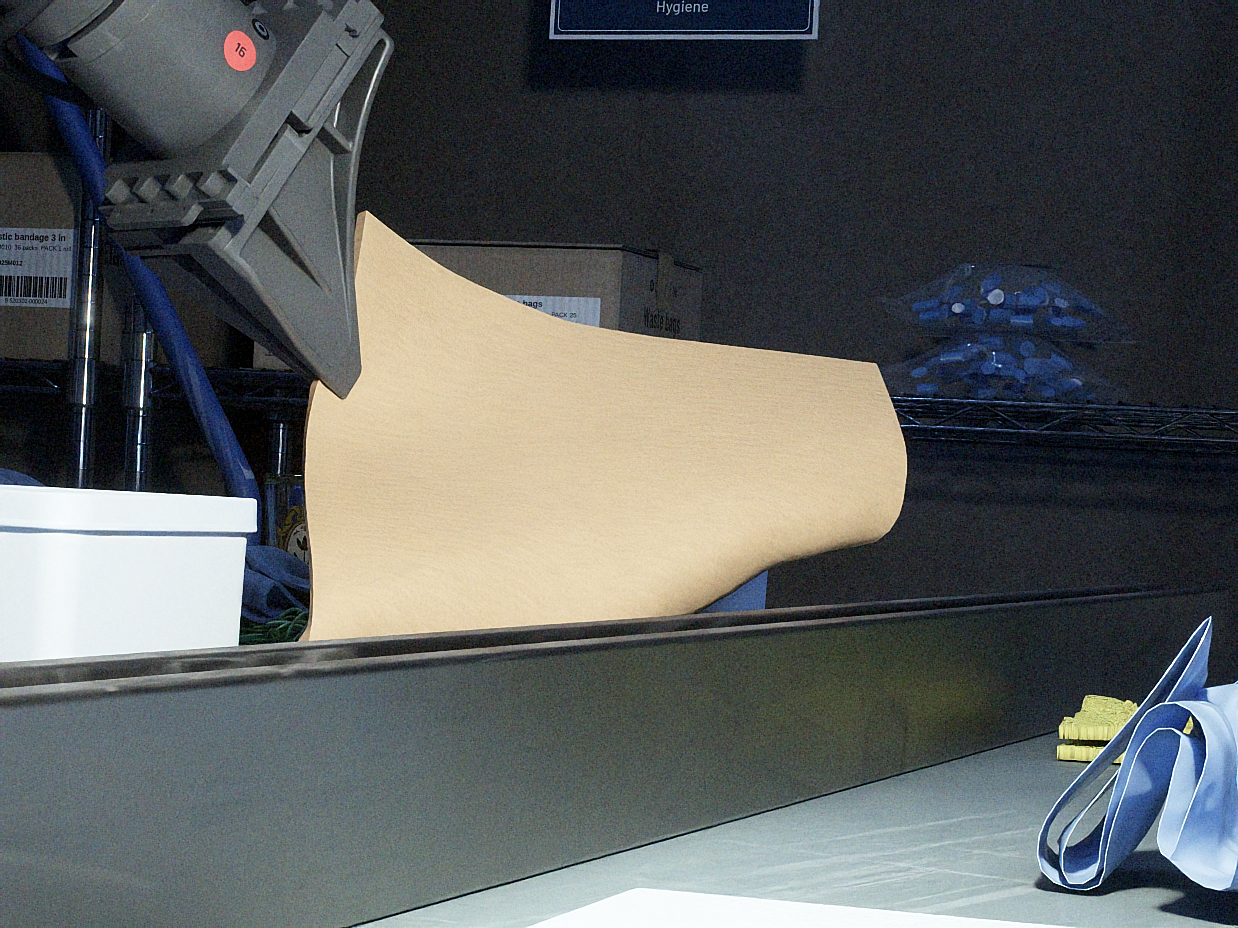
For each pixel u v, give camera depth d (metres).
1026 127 3.259
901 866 0.745
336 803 0.589
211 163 1.012
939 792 0.939
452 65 3.477
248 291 1.037
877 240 3.310
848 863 0.746
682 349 1.150
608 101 3.414
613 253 2.785
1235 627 3.175
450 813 0.642
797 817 0.846
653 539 1.037
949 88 3.288
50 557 0.935
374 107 3.507
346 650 0.668
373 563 0.981
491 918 0.622
